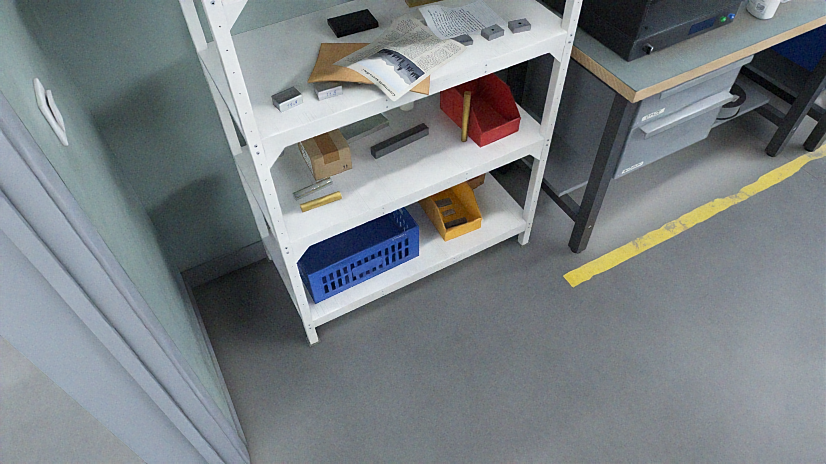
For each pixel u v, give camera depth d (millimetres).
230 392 1874
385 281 1971
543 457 1716
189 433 1402
